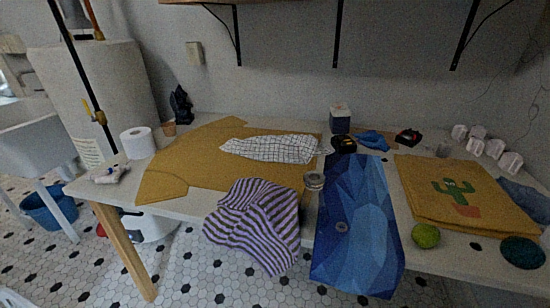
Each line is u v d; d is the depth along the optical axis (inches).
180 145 41.48
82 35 41.93
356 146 36.81
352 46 41.58
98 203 34.35
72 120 42.24
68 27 39.75
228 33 46.44
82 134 43.51
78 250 60.06
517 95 35.87
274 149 36.66
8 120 60.41
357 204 27.31
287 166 34.69
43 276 54.22
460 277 20.40
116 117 43.72
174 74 54.45
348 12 39.24
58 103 41.04
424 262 20.90
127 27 51.84
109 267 55.55
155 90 58.21
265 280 51.58
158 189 31.03
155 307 47.44
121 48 41.42
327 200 28.23
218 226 25.46
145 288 45.79
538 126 31.68
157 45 51.99
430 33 37.58
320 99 47.91
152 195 30.00
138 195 30.06
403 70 41.20
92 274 54.19
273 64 47.04
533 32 34.17
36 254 59.48
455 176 29.17
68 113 41.58
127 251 40.51
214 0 31.34
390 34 39.13
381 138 38.03
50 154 53.20
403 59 40.38
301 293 48.91
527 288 19.03
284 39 44.14
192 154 38.70
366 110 46.42
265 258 26.40
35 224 68.43
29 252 60.14
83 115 41.59
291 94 49.09
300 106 49.84
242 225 24.28
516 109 35.76
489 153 35.26
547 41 31.66
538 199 24.81
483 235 22.72
